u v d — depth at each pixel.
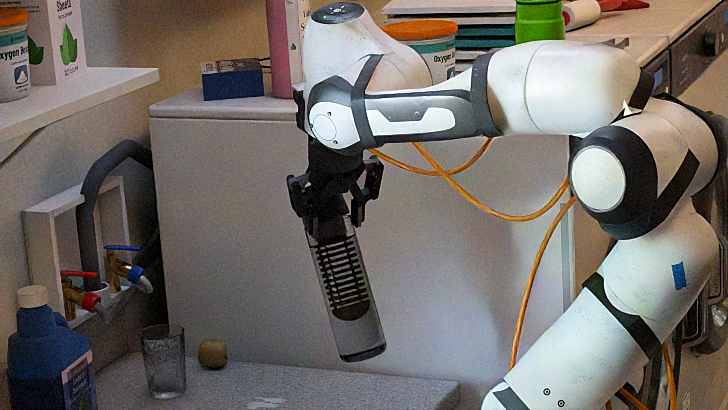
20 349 2.242
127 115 2.707
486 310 2.460
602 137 1.687
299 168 2.521
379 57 1.968
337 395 2.453
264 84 2.715
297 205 2.151
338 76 1.939
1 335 2.398
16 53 2.053
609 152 1.676
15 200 2.416
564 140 2.337
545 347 1.842
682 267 1.722
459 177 2.418
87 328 2.582
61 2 2.174
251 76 2.604
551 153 2.350
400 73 1.965
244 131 2.541
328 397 2.448
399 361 2.545
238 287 2.625
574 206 2.367
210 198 2.600
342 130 1.919
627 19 3.146
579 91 1.751
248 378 2.547
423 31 2.467
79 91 2.103
